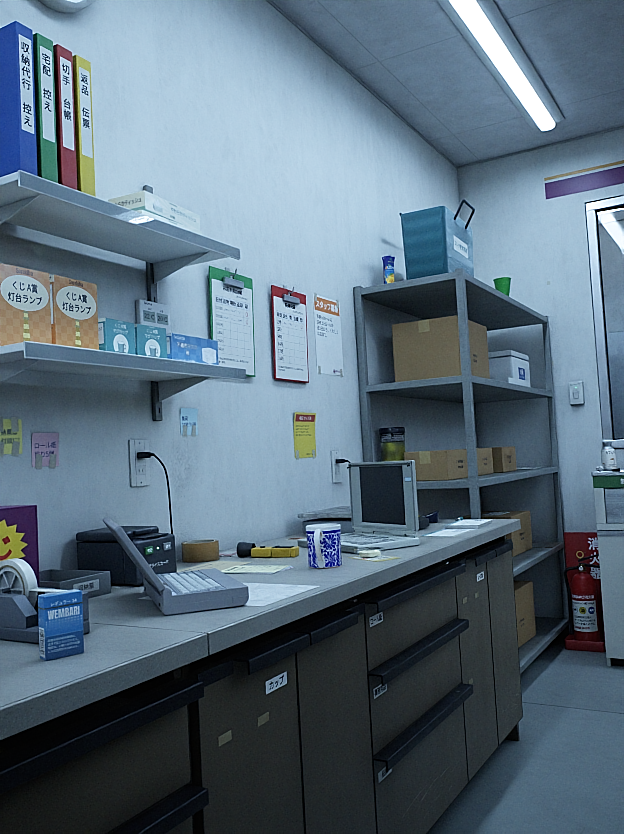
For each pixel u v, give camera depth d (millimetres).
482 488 4343
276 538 2522
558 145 4175
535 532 4190
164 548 1727
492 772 2458
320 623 1519
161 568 1719
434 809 1969
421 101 3602
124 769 1056
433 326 3137
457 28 2993
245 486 2392
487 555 2390
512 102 3650
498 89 3523
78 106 1582
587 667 3547
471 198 4415
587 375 4072
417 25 2957
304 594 1464
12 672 1007
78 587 1527
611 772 2411
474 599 2356
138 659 1045
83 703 957
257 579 1678
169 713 1142
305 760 1457
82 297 1642
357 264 3209
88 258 1889
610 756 2533
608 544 3537
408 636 1910
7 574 1260
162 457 2069
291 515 2612
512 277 4285
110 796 1030
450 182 4341
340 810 1556
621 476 3516
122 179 2015
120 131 2022
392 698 1804
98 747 1019
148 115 2125
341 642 1612
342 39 3028
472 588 2348
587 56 3265
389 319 3454
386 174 3550
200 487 2200
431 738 1987
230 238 2423
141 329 1791
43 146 1493
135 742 1078
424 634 1998
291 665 1439
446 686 2104
